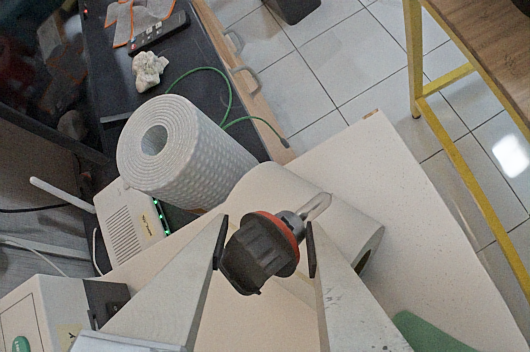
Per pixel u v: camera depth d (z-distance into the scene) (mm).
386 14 1228
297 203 260
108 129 757
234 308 330
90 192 722
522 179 912
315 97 1229
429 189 300
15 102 476
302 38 1324
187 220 614
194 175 419
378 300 288
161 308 103
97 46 874
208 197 469
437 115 1059
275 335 309
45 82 572
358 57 1216
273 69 1327
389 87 1143
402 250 293
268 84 1315
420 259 286
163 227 597
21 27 572
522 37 455
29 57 558
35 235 606
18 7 589
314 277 137
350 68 1214
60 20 728
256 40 1401
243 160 515
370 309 110
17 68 514
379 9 1244
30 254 572
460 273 271
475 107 1021
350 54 1231
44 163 727
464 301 263
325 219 249
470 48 487
